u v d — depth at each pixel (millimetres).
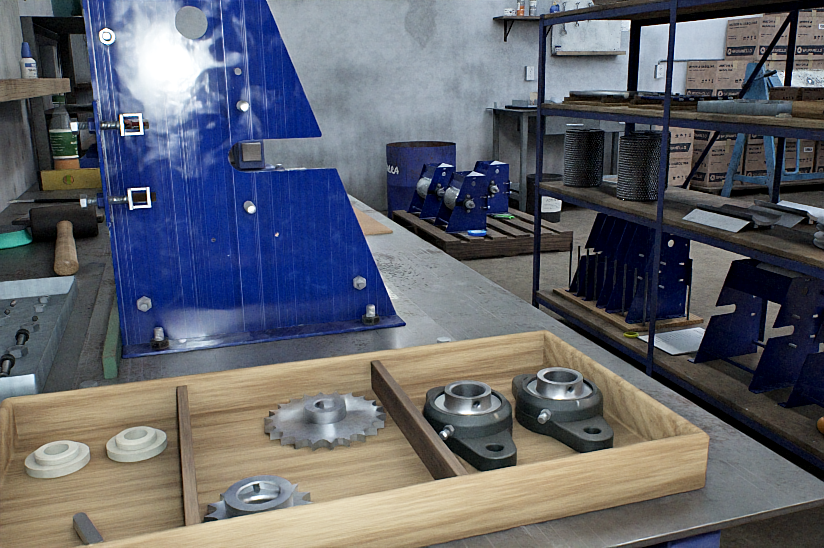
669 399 650
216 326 791
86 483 513
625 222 3379
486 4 6509
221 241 772
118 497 495
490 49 6614
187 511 431
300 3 6034
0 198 1682
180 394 591
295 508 422
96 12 688
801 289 2460
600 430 551
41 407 578
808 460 2121
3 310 924
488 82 6680
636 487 491
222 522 409
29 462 530
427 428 528
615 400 596
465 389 582
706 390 2514
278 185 776
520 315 881
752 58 6977
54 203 1711
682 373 2630
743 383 2535
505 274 4499
